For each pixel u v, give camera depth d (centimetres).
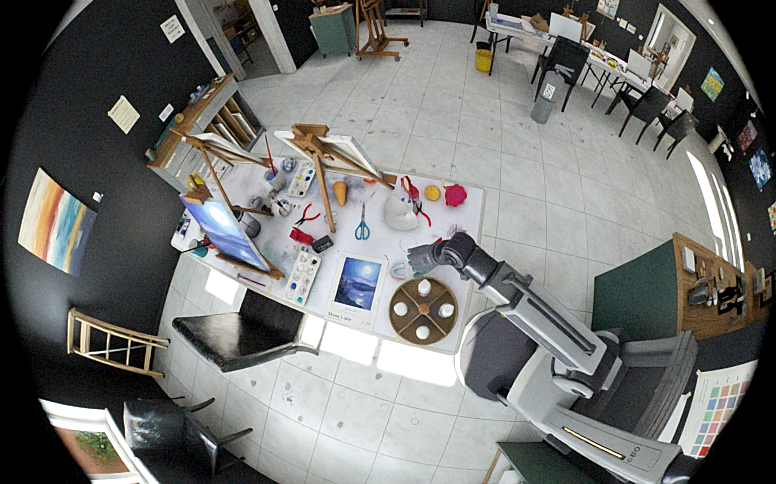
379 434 124.9
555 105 228.2
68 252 59.4
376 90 258.0
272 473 108.9
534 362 59.5
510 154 202.1
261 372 147.8
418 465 111.6
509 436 112.4
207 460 76.2
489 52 246.8
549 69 186.3
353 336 155.4
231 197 122.2
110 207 106.2
